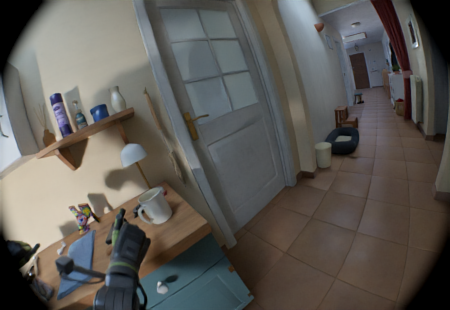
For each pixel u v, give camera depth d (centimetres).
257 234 118.1
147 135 73.4
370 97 415.9
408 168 98.2
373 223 78.3
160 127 73.7
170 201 55.5
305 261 80.2
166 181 81.1
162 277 33.9
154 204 41.4
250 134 127.8
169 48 81.6
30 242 33.2
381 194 95.2
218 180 111.8
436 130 104.5
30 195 36.8
